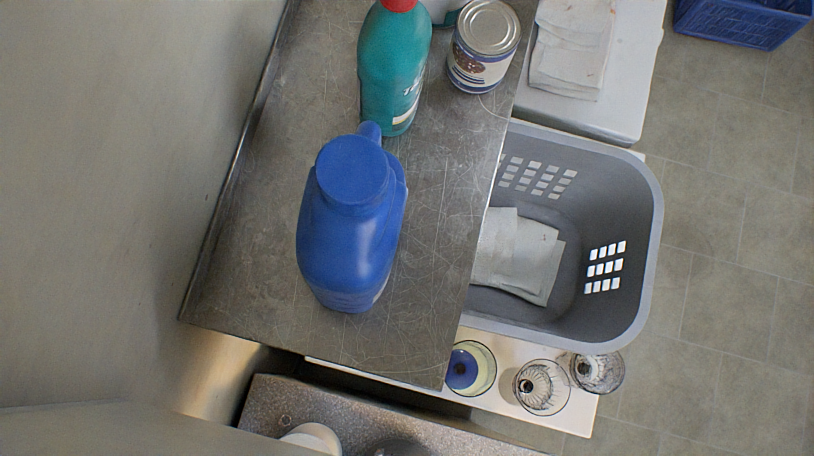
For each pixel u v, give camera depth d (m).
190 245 0.683
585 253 1.321
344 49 0.825
